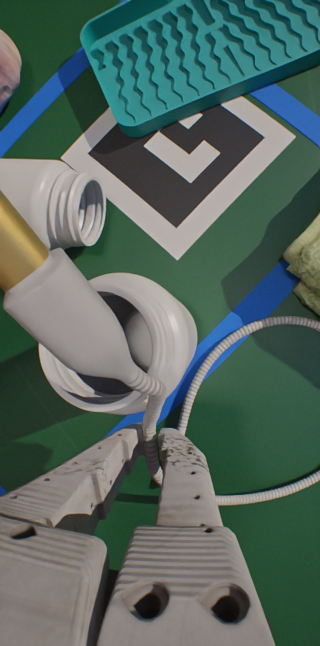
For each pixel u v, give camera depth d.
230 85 0.152
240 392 0.161
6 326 0.178
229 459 0.161
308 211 0.159
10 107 0.182
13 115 0.182
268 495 0.147
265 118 0.162
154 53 0.165
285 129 0.161
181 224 0.166
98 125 0.174
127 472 0.100
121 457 0.096
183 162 0.167
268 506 0.158
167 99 0.164
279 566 0.156
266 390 0.160
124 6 0.160
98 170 0.173
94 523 0.078
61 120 0.177
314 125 0.158
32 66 0.181
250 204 0.162
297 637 0.154
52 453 0.173
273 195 0.161
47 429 0.174
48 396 0.174
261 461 0.159
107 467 0.085
